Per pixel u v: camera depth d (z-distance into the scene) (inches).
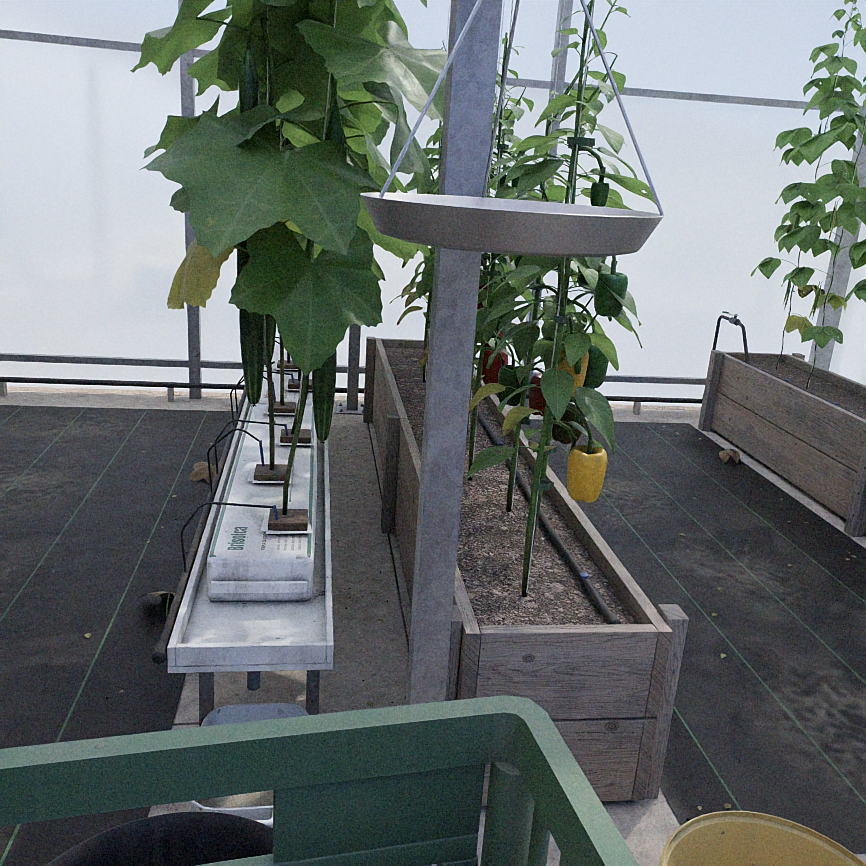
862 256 121.46
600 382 61.39
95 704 66.81
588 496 55.62
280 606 60.17
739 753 66.40
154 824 42.76
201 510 103.92
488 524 73.66
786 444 128.43
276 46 58.35
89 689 68.58
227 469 81.67
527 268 53.82
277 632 56.87
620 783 58.92
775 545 105.62
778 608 89.77
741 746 67.24
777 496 122.59
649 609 58.17
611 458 134.11
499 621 57.88
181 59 133.52
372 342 139.67
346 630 79.81
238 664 52.93
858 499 109.10
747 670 77.82
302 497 69.70
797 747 67.66
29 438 124.75
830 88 137.28
